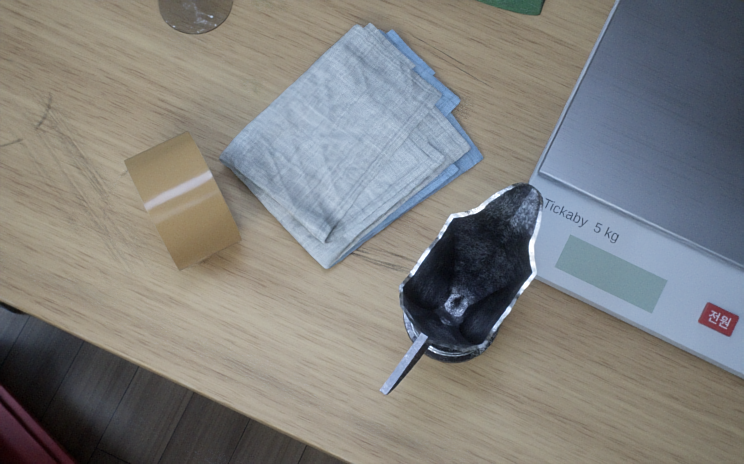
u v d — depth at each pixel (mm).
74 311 725
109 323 723
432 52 791
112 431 1533
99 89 774
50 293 728
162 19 793
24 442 1380
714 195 720
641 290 718
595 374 722
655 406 716
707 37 756
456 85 783
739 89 745
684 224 714
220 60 784
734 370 711
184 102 773
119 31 789
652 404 717
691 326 714
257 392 712
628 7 762
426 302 675
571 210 726
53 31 787
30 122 765
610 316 734
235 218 748
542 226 727
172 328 723
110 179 754
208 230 674
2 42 783
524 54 792
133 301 728
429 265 640
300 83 757
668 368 724
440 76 785
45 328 1576
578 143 729
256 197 753
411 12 800
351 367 719
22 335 1571
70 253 737
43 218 744
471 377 719
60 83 775
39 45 783
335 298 733
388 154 750
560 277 724
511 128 774
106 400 1546
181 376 714
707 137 733
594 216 724
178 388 1555
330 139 748
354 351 722
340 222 733
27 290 728
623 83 744
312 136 748
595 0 808
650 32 756
